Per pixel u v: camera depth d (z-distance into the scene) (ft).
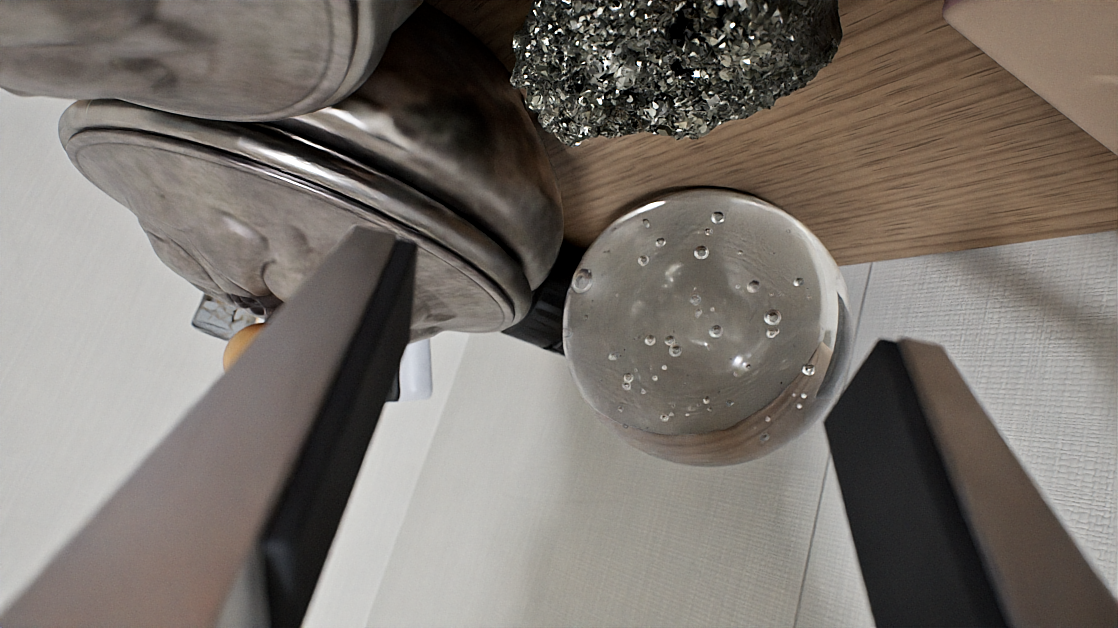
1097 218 0.600
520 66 0.485
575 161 0.763
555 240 0.631
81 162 0.585
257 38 0.294
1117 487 0.549
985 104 0.512
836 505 0.715
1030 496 0.192
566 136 0.498
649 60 0.408
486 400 1.384
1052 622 0.165
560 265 0.952
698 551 0.828
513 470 1.209
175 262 0.591
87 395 1.214
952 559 0.177
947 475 0.194
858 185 0.650
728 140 0.642
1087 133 0.513
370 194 0.491
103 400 1.224
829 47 0.416
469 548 1.224
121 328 1.242
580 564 0.981
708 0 0.373
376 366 0.197
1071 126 0.510
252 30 0.289
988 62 0.476
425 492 1.438
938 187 0.619
